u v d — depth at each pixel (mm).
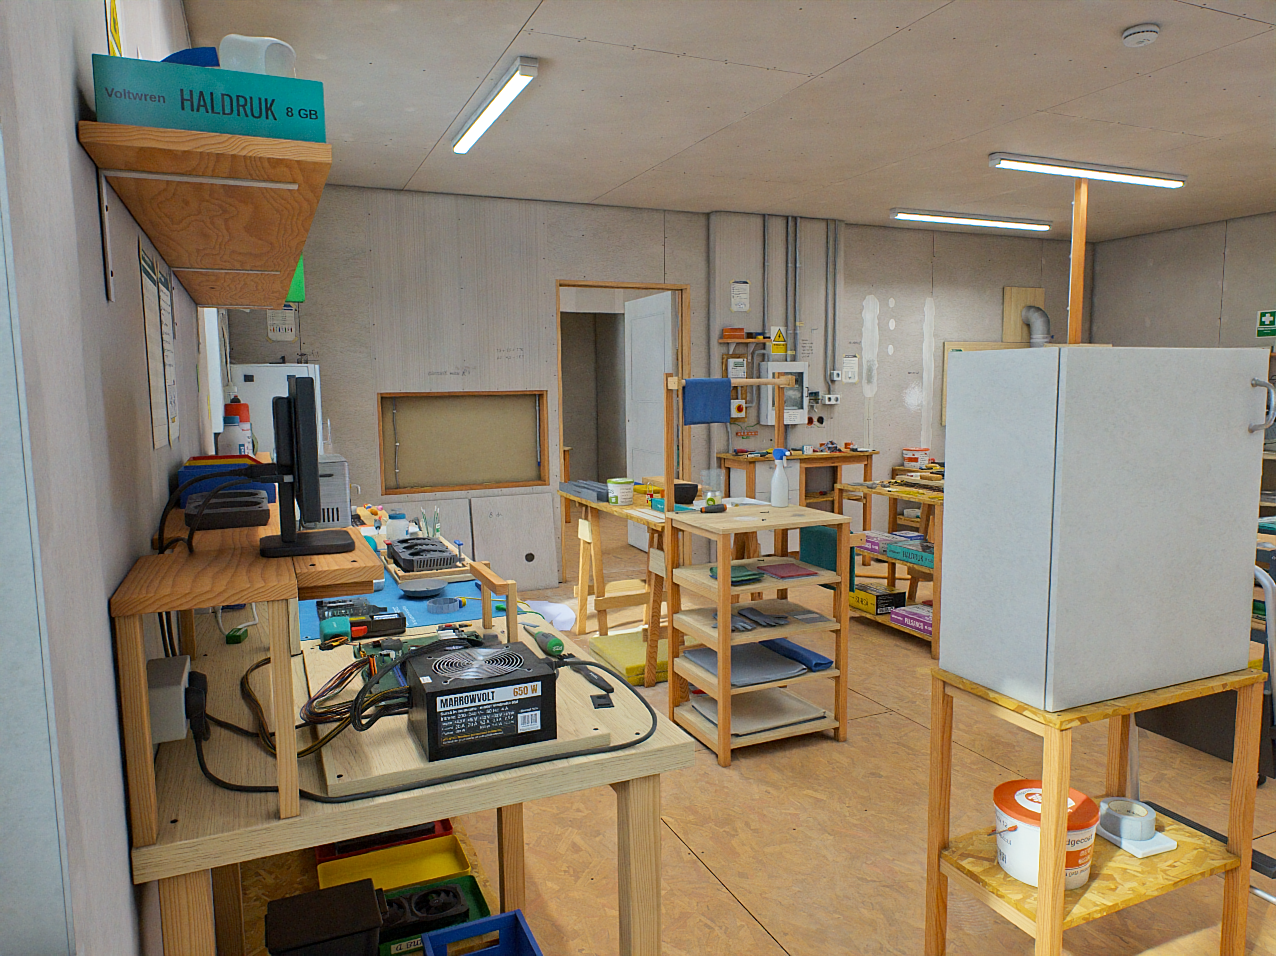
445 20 2833
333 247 5158
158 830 909
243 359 5021
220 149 878
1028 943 2098
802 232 6340
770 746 3247
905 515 6979
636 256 5942
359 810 960
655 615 3788
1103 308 7634
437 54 3124
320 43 3011
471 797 1012
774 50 3125
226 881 1555
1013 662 1743
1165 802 2784
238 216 1202
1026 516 1693
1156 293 7180
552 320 5746
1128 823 1958
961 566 1859
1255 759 1901
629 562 6601
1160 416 1708
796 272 6330
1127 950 2068
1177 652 1801
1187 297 6944
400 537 2519
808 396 6442
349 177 4950
